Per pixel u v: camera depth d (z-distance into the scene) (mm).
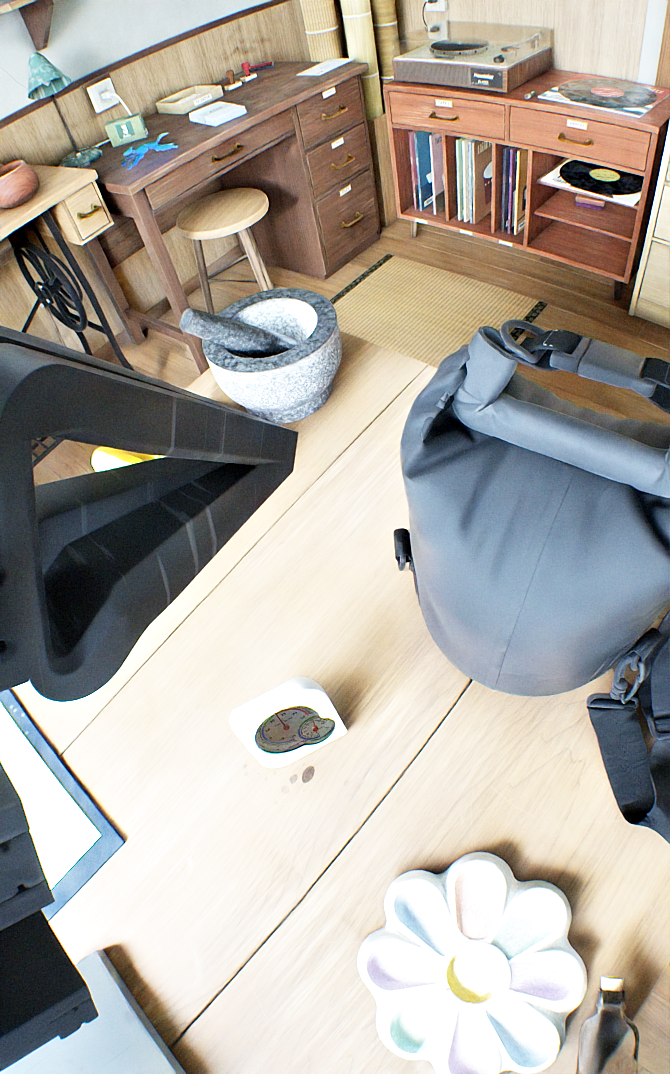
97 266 1749
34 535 72
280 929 386
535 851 388
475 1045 313
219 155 1429
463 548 338
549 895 355
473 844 399
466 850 398
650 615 324
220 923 394
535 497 324
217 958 379
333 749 458
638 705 411
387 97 1673
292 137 1606
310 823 428
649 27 1340
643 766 401
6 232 1147
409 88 1596
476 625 361
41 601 77
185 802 451
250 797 446
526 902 360
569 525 313
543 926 350
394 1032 325
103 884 421
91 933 399
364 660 496
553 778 414
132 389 75
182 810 448
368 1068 322
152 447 83
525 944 342
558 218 1691
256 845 424
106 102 1483
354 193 1915
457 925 355
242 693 498
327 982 360
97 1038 341
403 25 1821
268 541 581
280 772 454
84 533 112
